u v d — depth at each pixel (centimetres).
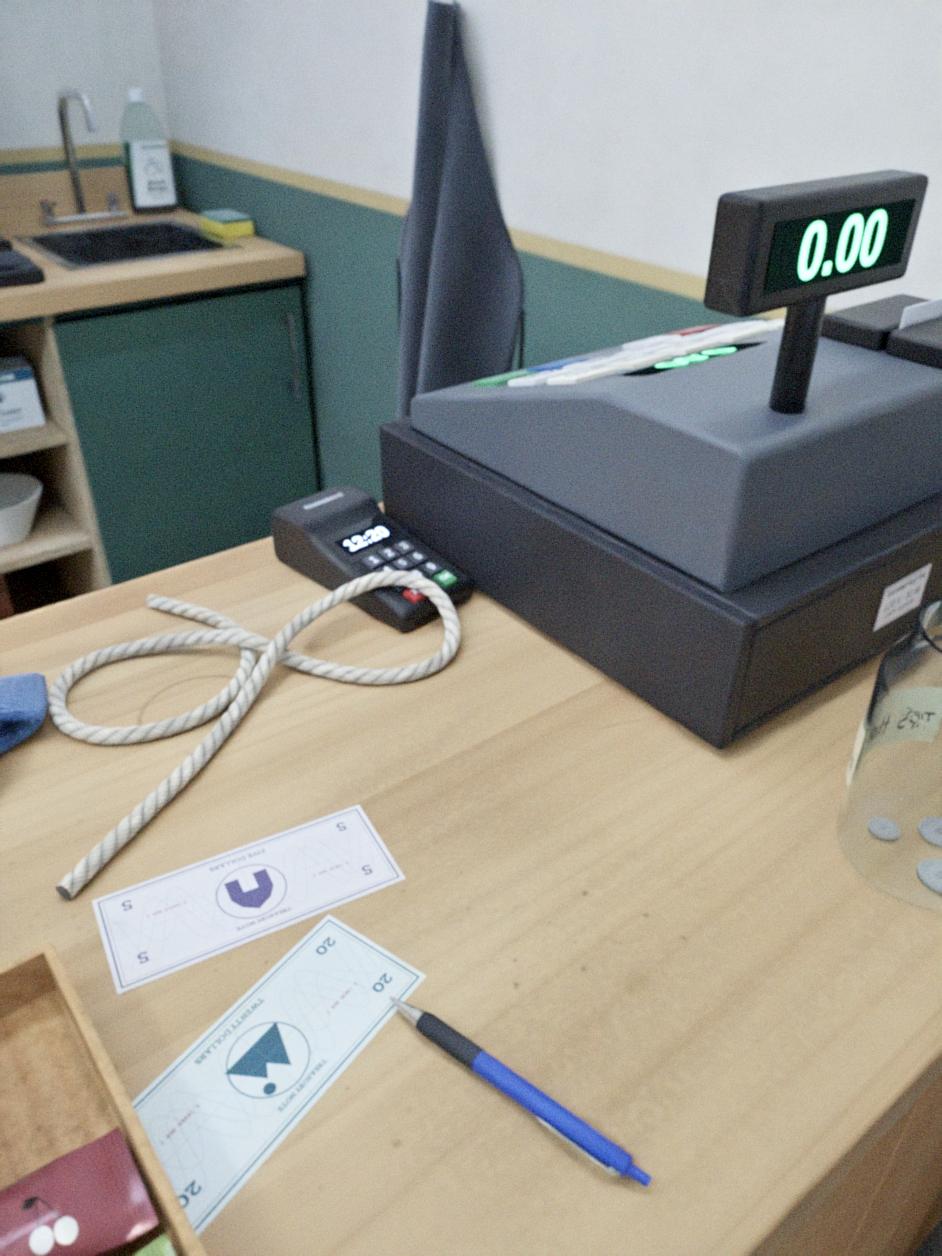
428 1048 44.7
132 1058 44.0
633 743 63.3
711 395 61.5
